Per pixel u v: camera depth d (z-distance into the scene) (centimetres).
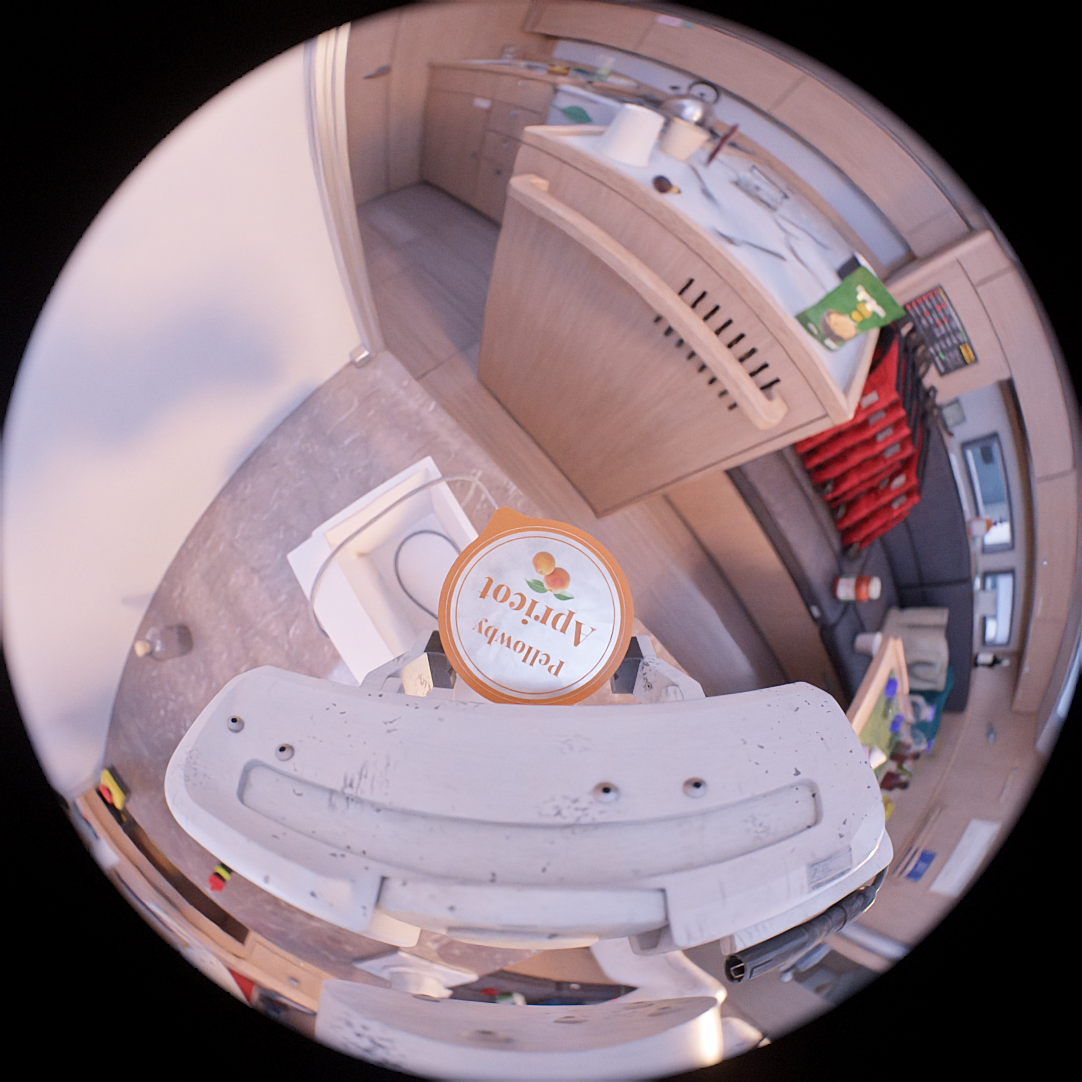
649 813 6.0
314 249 18.1
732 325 37.8
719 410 51.1
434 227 118.7
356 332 32.8
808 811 5.1
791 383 36.7
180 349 13.9
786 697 8.8
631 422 71.9
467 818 5.9
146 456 16.7
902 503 55.9
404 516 32.6
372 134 66.5
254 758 5.9
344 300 26.8
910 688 84.7
